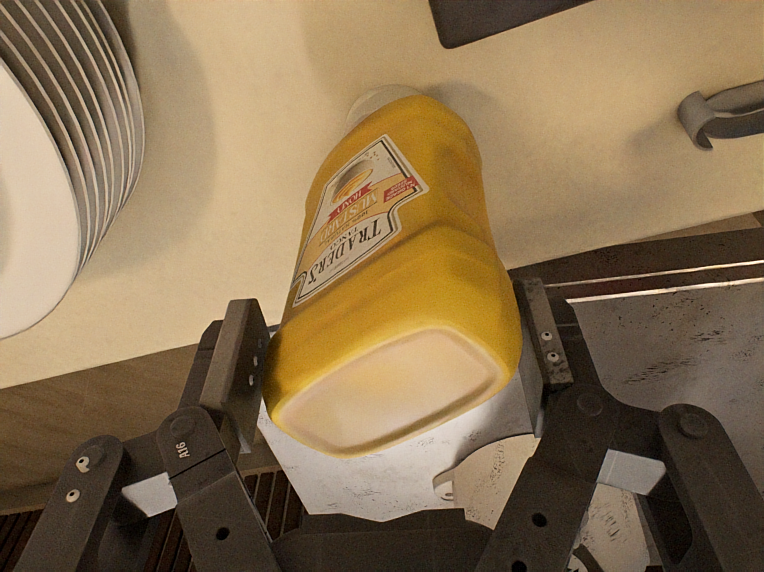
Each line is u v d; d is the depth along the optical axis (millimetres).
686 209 267
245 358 142
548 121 239
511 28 199
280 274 303
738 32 212
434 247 127
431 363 128
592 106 234
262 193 268
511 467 452
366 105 220
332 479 522
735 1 205
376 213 157
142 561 123
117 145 208
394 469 506
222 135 248
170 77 231
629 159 250
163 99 238
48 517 108
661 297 353
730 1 205
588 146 246
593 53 219
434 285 120
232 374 132
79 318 332
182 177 263
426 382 132
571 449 108
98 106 190
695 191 260
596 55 220
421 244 129
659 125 239
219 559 94
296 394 136
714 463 103
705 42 215
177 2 211
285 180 263
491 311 123
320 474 516
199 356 143
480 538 98
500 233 280
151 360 1672
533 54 220
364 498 545
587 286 364
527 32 215
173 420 123
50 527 107
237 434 136
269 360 150
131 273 306
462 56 222
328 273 154
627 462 113
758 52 217
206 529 98
